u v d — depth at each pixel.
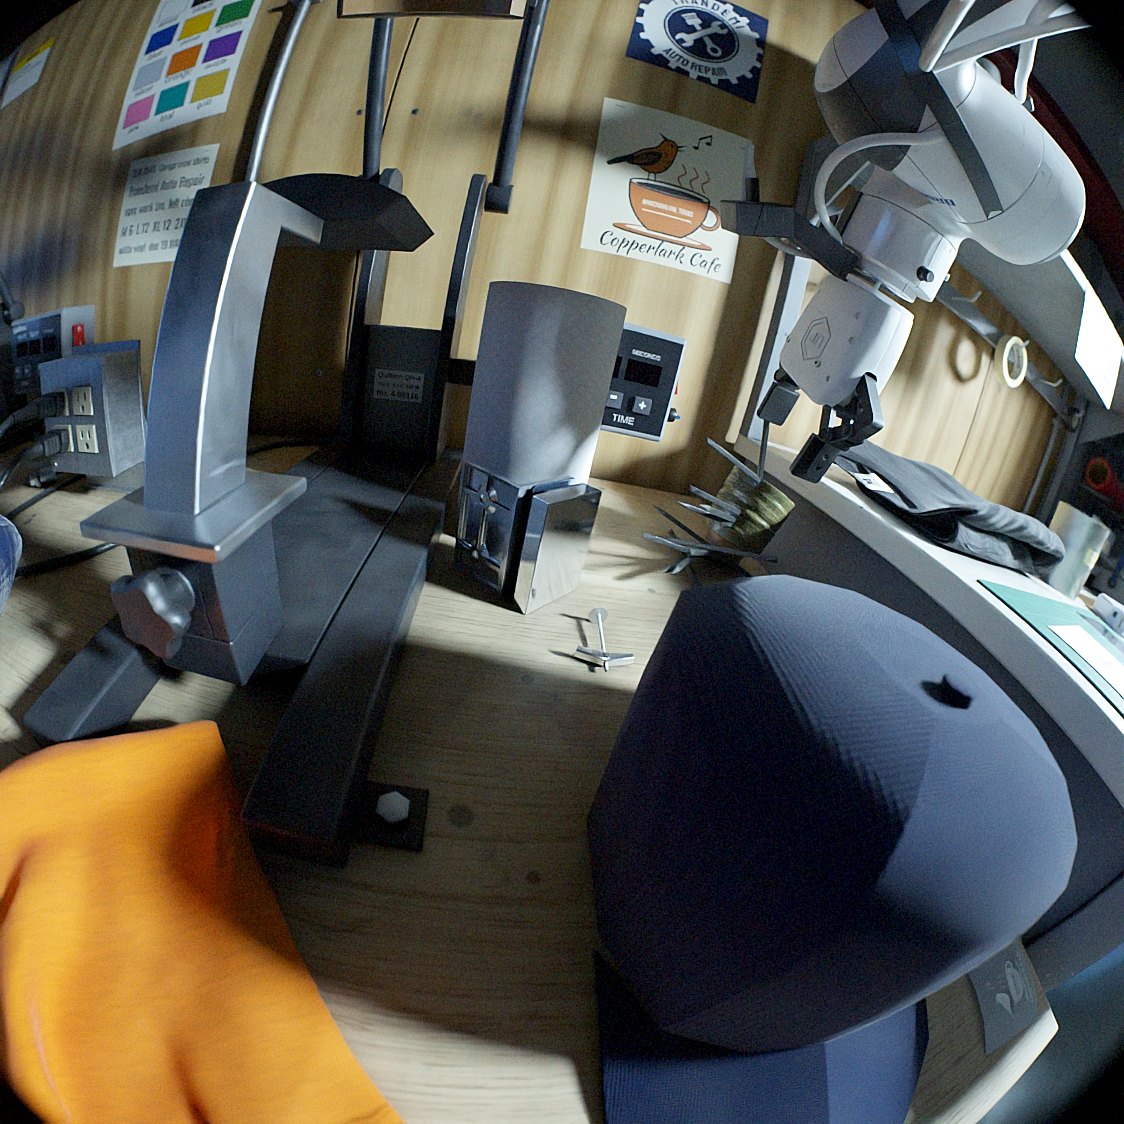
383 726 0.208
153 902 0.086
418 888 0.140
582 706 0.251
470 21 0.314
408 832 0.157
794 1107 0.054
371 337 0.444
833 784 0.077
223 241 0.110
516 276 0.531
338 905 0.124
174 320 0.115
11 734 0.106
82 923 0.062
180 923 0.085
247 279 0.129
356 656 0.208
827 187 0.387
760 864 0.074
